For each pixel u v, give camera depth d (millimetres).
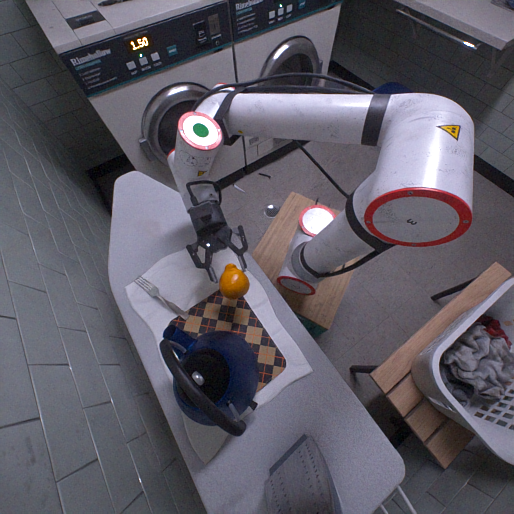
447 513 710
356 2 2016
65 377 508
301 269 617
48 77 1385
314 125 420
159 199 790
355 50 2249
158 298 646
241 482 482
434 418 876
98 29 856
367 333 1431
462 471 793
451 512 705
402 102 359
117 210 773
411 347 980
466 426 733
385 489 474
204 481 484
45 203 894
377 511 884
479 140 1827
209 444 509
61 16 903
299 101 420
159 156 1297
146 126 1152
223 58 1153
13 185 763
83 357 594
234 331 602
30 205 787
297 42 1275
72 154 1742
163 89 1110
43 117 1504
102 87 965
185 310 631
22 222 691
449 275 1578
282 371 562
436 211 277
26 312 514
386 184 293
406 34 1855
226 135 485
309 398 542
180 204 779
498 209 1792
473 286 1085
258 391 549
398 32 1891
